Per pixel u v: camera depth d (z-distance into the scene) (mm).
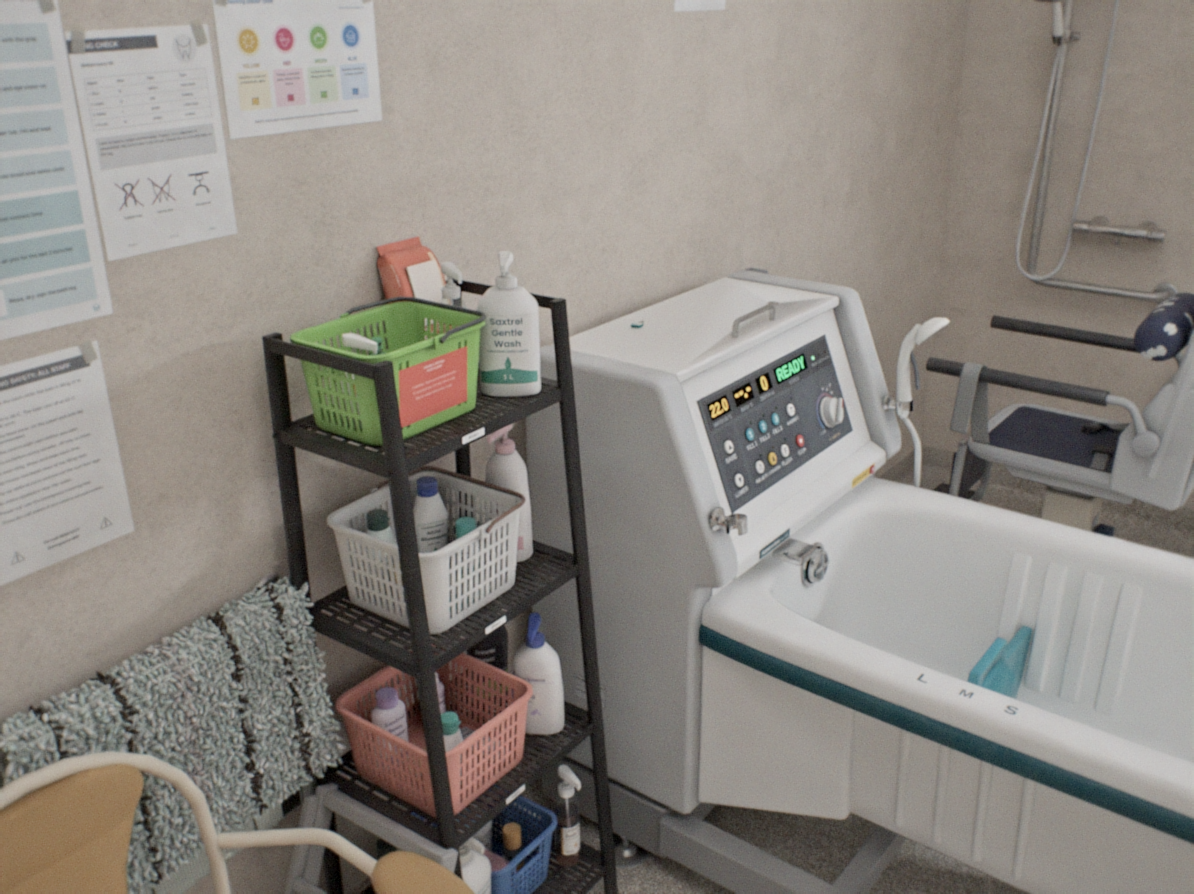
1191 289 3599
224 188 1654
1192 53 3392
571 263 2354
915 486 2649
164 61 1535
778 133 2923
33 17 1386
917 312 4009
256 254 1726
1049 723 1795
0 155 1392
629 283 2540
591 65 2259
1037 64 3669
